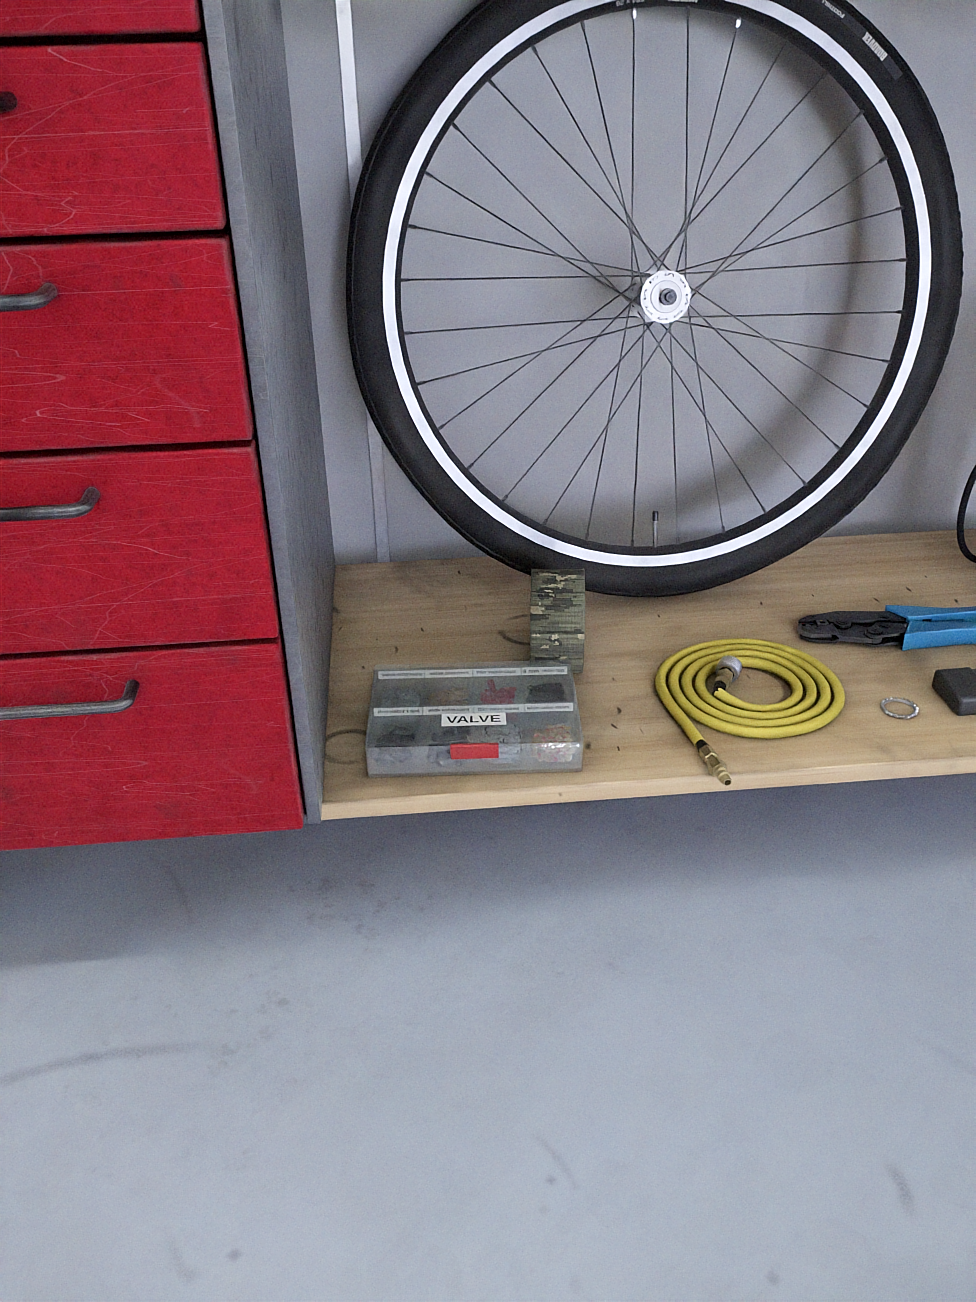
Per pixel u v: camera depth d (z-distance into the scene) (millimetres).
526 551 1275
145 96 669
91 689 872
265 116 881
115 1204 859
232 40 701
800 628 1237
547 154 1270
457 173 1272
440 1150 893
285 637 883
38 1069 969
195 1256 822
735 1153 886
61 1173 882
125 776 917
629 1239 827
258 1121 920
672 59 1233
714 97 1256
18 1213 854
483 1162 884
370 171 1136
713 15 1215
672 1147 892
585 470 1470
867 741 1071
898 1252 815
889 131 1168
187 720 895
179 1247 828
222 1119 922
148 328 738
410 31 1196
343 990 1039
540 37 1117
